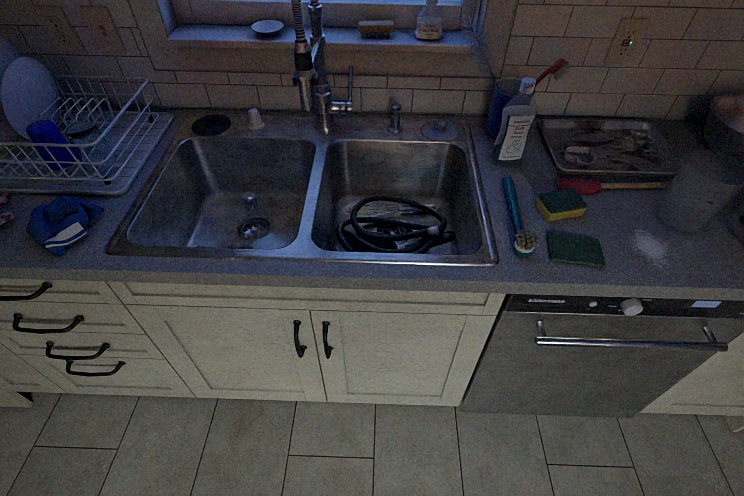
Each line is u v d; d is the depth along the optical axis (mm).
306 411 1564
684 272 858
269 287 957
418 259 869
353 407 1575
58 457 1450
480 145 1152
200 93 1236
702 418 1560
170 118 1206
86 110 1201
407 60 1142
